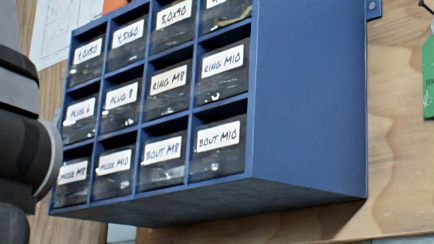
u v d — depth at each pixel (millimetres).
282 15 902
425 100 891
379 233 897
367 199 922
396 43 955
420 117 899
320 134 894
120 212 1059
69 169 1092
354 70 959
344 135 920
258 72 856
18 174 539
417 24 939
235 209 1013
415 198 874
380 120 940
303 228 984
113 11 1120
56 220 1428
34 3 1752
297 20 916
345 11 976
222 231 1092
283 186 857
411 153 894
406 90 924
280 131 856
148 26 1039
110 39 1112
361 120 945
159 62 1021
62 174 1102
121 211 1050
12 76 573
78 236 1359
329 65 933
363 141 938
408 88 923
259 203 965
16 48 590
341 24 965
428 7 899
